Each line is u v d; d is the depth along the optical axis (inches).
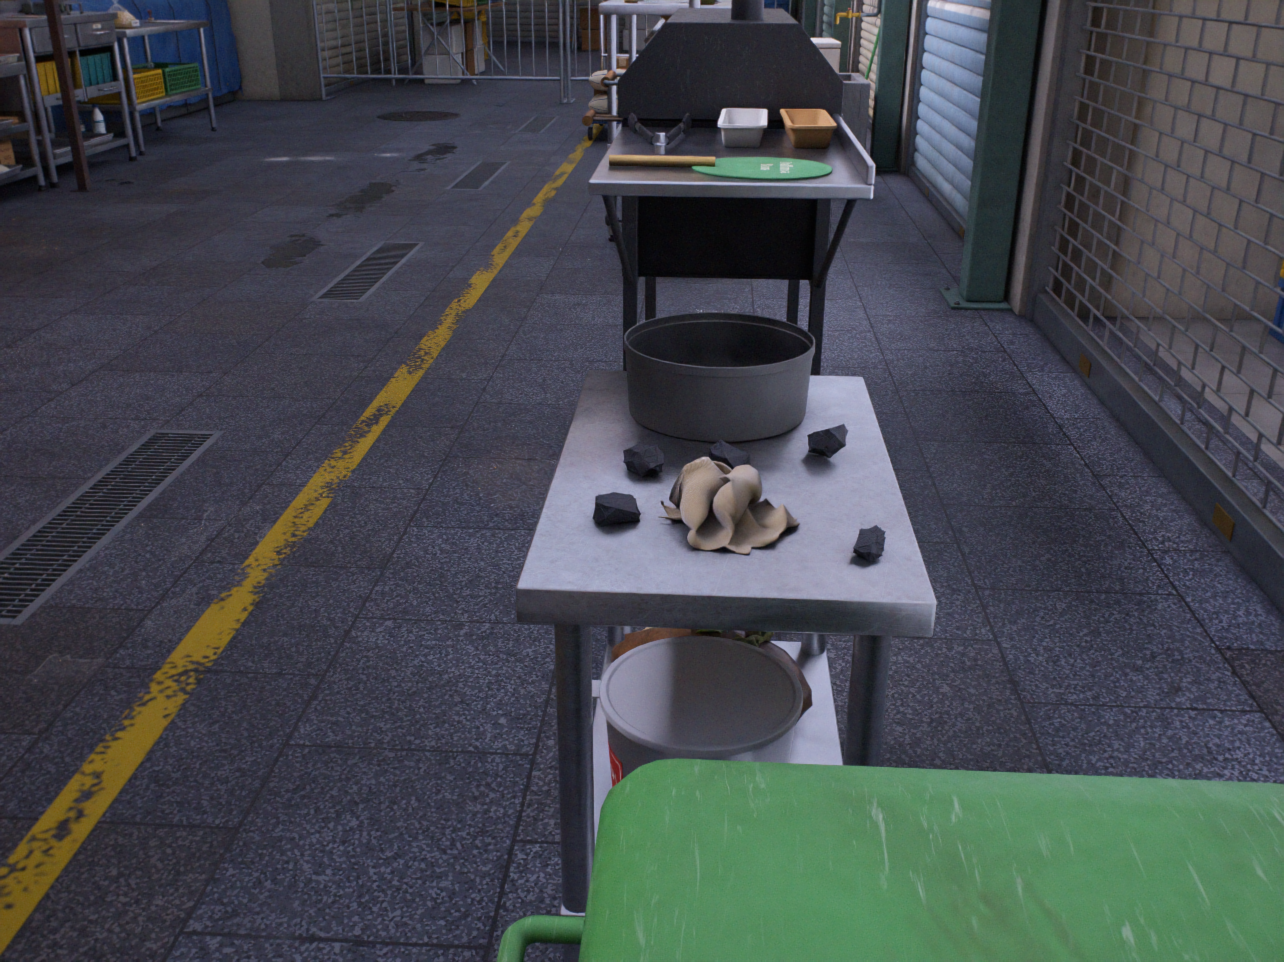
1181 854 25.62
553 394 135.00
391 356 147.53
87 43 262.61
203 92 327.46
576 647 47.14
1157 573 96.27
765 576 45.69
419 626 88.02
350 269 188.35
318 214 228.64
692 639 58.40
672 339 65.07
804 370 59.04
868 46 362.26
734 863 25.29
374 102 405.55
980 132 163.78
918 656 84.60
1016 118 160.33
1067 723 77.26
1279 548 91.77
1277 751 74.63
